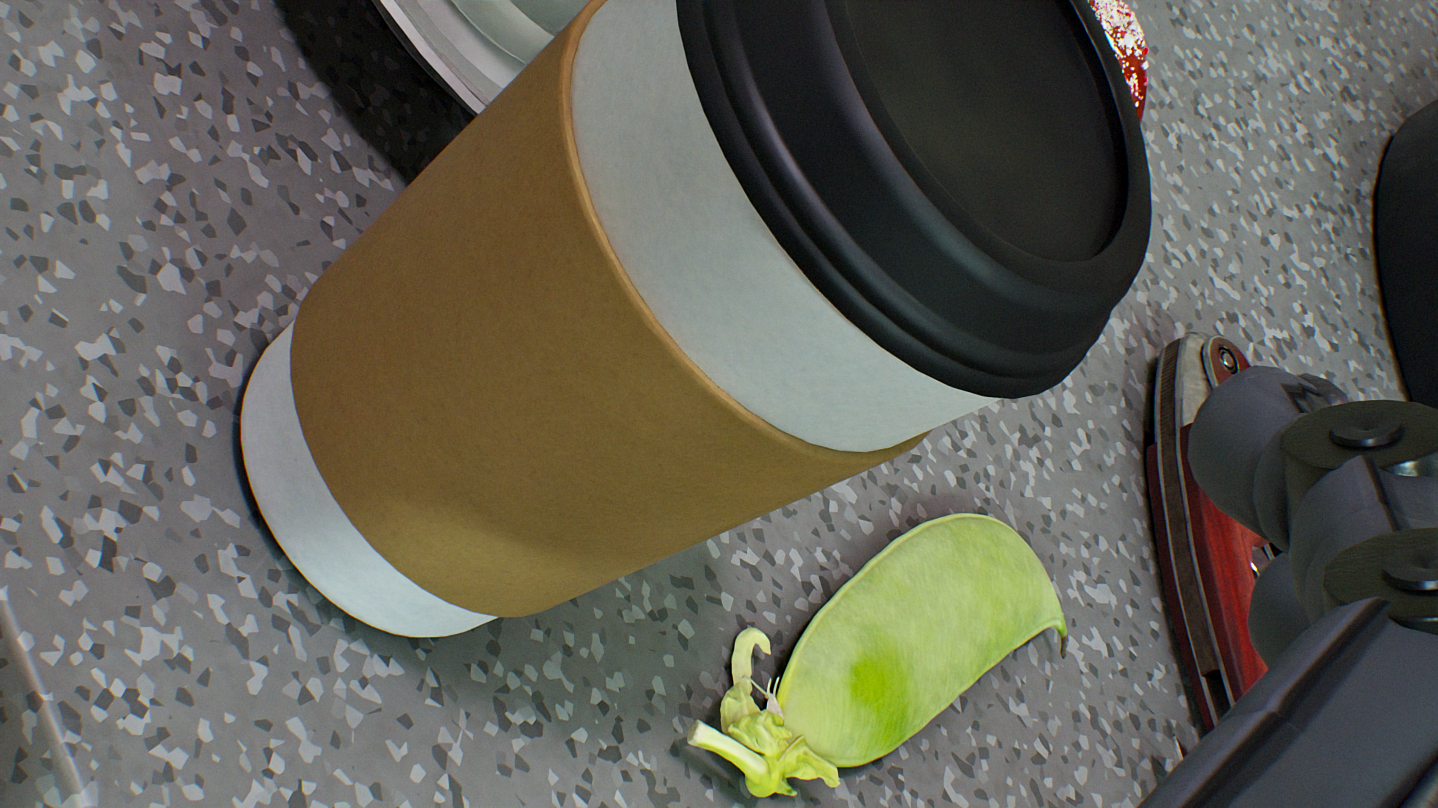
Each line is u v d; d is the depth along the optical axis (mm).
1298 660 188
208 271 404
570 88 348
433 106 452
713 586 447
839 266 326
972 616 474
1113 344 558
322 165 429
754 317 334
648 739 423
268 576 387
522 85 358
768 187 325
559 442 354
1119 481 539
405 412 364
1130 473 542
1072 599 512
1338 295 630
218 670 374
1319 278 628
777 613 455
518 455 358
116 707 361
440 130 451
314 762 378
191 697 369
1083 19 365
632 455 352
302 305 386
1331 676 186
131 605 369
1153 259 583
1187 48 632
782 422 346
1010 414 524
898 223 324
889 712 450
